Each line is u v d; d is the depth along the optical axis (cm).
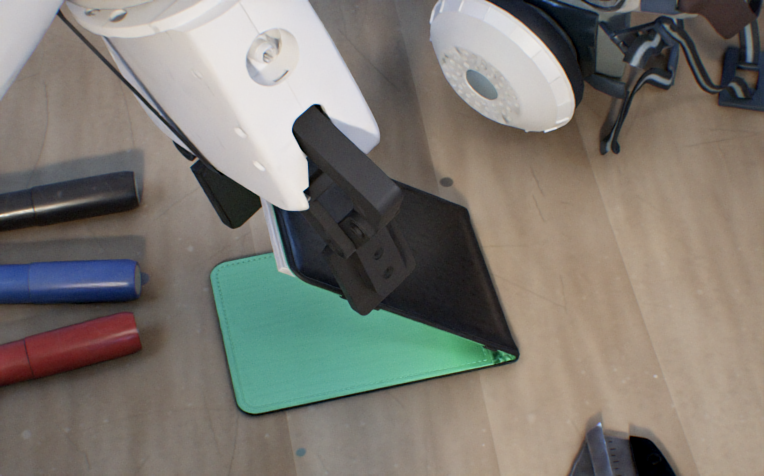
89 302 78.5
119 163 84.9
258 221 81.7
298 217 71.1
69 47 91.0
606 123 84.9
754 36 86.9
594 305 77.2
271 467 72.2
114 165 84.8
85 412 74.6
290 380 74.9
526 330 76.4
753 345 75.1
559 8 80.0
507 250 79.6
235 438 73.3
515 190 82.2
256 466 72.3
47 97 88.4
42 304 78.9
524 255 79.4
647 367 74.6
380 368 75.1
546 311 77.1
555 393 74.0
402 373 74.8
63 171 84.7
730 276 77.9
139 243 81.2
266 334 76.7
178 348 76.8
